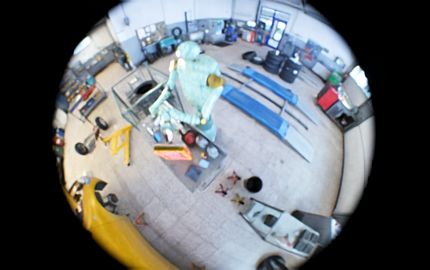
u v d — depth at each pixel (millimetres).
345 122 1895
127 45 2425
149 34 2744
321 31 2041
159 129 1100
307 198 1385
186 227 1247
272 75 3189
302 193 1451
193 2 2604
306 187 1498
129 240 585
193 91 815
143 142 1913
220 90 667
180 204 1432
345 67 2234
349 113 1611
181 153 732
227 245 1097
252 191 1432
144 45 2818
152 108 883
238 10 4010
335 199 1221
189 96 890
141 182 1545
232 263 895
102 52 3418
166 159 950
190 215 1354
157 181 1585
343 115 2115
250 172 1705
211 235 1194
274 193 1511
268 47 5139
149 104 1763
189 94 870
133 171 1624
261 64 3436
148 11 1880
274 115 2130
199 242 1121
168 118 710
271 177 1651
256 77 2798
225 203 1465
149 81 1739
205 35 4300
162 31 3049
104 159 1658
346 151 1664
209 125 1416
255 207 1322
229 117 2223
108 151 1759
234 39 5008
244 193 1539
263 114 2128
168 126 767
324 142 1973
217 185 1605
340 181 1413
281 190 1526
